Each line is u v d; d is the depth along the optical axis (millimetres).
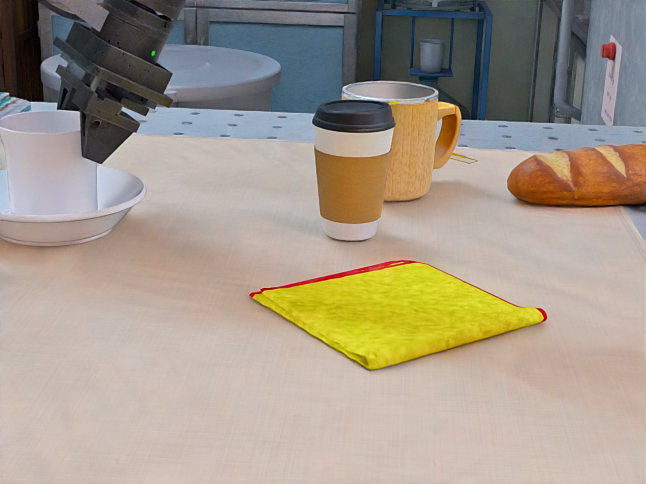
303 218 960
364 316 741
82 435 596
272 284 811
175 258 857
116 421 611
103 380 658
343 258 867
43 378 658
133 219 945
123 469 564
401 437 603
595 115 1742
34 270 825
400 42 3658
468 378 673
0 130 866
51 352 692
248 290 799
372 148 871
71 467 565
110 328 729
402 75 3693
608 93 1645
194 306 768
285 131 1261
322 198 899
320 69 3256
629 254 894
